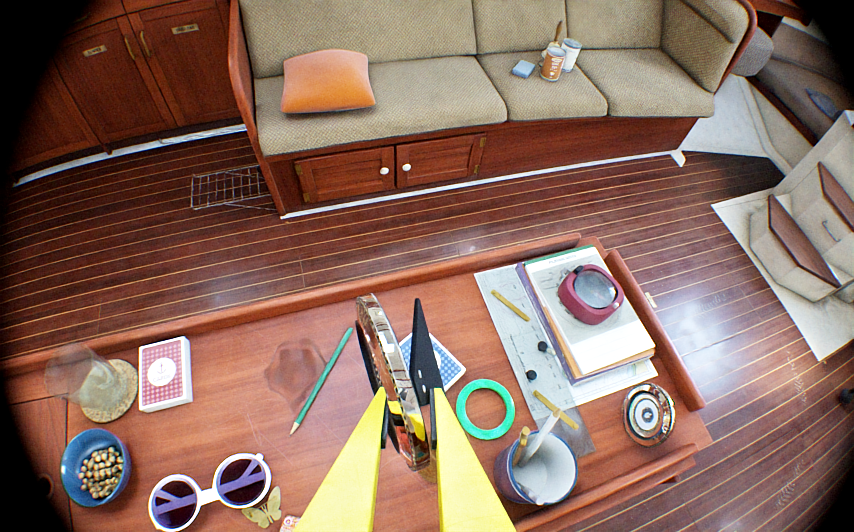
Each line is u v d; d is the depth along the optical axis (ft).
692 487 3.849
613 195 5.940
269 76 4.508
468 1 4.895
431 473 1.550
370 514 0.366
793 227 5.253
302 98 3.941
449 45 4.959
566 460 1.411
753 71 6.306
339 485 0.397
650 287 5.120
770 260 5.369
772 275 5.383
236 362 1.730
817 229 5.037
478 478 0.419
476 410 1.724
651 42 5.768
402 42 4.788
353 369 1.768
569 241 2.161
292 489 1.493
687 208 5.973
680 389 1.828
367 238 5.106
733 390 4.457
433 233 5.247
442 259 5.045
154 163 5.470
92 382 1.587
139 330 1.656
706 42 5.142
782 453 4.084
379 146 4.714
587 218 5.641
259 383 1.694
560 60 4.746
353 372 1.761
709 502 3.775
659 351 1.925
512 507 1.534
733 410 4.325
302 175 4.661
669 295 5.083
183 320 1.704
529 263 2.021
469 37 5.018
